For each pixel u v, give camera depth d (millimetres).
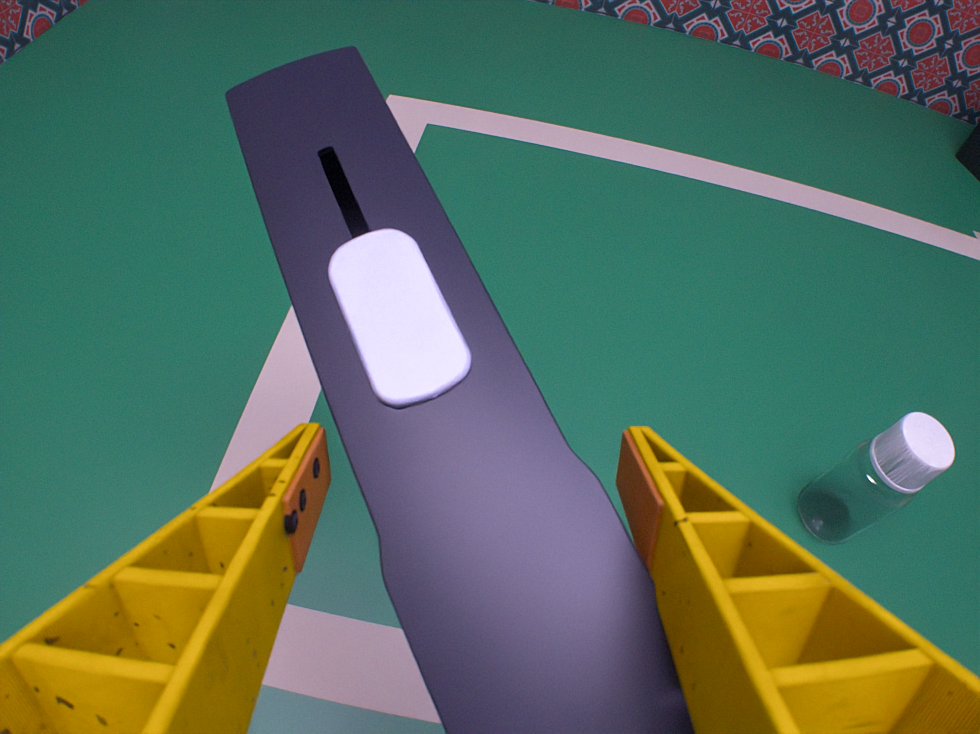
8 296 343
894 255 482
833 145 586
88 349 327
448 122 508
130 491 281
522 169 478
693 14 686
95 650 65
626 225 451
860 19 643
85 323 338
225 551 84
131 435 299
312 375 337
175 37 566
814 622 72
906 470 248
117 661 55
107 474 284
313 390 331
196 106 488
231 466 297
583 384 356
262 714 231
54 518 266
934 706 55
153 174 427
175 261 377
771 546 79
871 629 64
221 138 462
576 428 337
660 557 89
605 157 504
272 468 95
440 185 453
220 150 453
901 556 309
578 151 504
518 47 617
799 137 583
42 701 56
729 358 383
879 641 62
